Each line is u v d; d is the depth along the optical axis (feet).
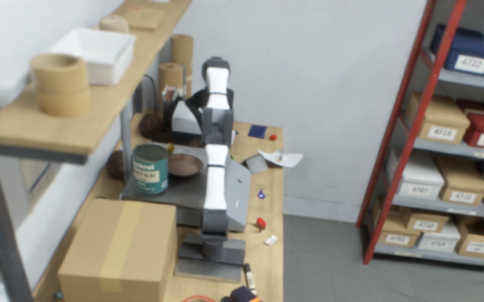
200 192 5.076
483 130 7.883
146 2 5.472
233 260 4.722
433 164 9.070
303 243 9.951
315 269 9.381
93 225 4.253
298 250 9.749
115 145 6.368
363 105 8.938
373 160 9.726
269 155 6.595
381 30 8.032
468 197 8.811
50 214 4.457
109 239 4.144
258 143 6.854
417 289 9.394
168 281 4.486
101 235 4.167
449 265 10.150
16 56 3.438
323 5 7.777
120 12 5.028
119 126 6.444
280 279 4.744
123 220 4.368
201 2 7.755
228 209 5.076
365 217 10.388
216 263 4.699
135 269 3.914
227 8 7.817
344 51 8.275
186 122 6.151
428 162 9.101
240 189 5.513
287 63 8.423
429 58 7.620
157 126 6.356
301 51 8.281
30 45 3.628
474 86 8.665
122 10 5.094
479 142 8.048
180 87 7.237
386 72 8.515
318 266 9.464
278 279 4.739
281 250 5.091
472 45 7.019
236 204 5.249
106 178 5.613
